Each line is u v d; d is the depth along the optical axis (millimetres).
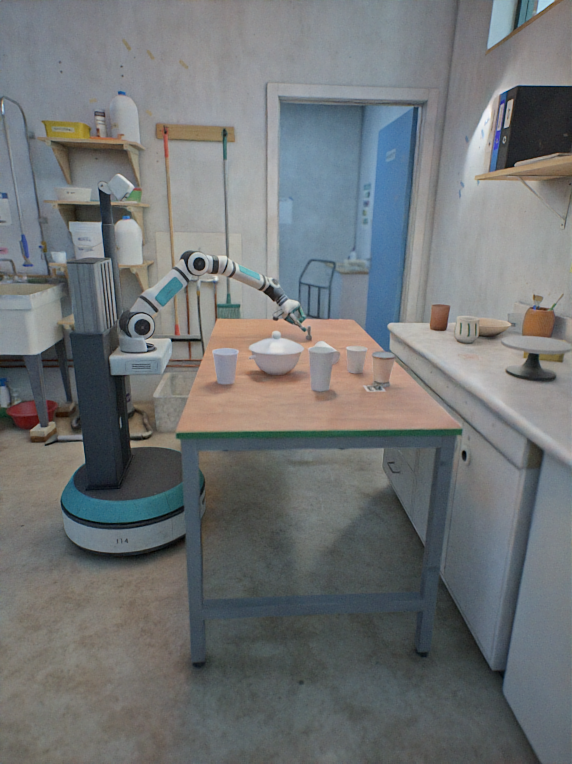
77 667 1582
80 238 3123
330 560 2080
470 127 2968
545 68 2241
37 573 1985
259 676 1555
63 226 3370
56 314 3283
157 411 3234
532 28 2348
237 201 3407
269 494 2568
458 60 3146
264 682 1536
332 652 1644
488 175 2111
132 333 1986
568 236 2067
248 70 3178
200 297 3582
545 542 1244
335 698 1491
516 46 2480
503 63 2601
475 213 2896
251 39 3130
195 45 3116
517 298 2448
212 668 1580
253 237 3488
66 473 2747
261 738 1377
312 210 5966
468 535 1614
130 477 2185
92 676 1552
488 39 2765
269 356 1750
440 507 1466
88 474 2068
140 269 3256
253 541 2192
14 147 3208
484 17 2814
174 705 1463
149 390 3770
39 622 1751
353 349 1897
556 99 1973
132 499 2016
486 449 1484
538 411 1302
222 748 1351
